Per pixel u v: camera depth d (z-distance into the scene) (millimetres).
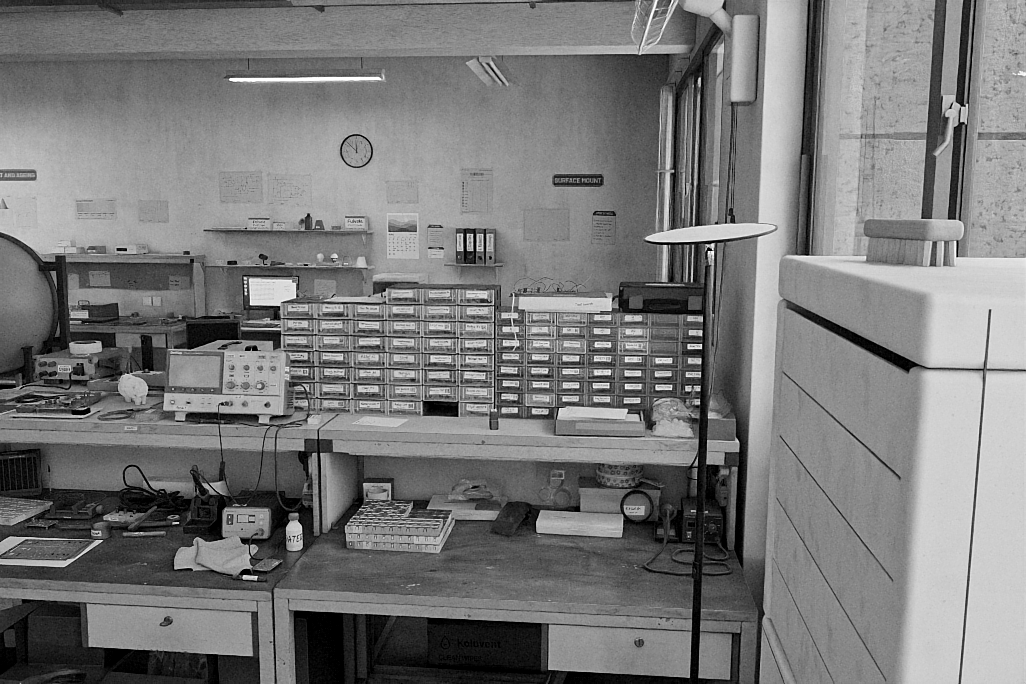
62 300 6442
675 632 2306
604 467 2912
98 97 8617
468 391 2906
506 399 2944
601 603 2313
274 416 2925
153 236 8750
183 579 2471
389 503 2895
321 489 2785
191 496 3153
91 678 2979
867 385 718
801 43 2471
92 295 8837
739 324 2853
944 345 586
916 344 596
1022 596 603
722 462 2647
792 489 990
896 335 637
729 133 3172
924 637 614
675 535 2770
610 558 2614
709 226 2049
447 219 8437
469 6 5729
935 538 604
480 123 8287
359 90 8357
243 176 8578
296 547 2679
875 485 692
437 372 2908
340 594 2377
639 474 2920
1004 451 592
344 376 2984
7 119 8739
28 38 6048
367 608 2376
